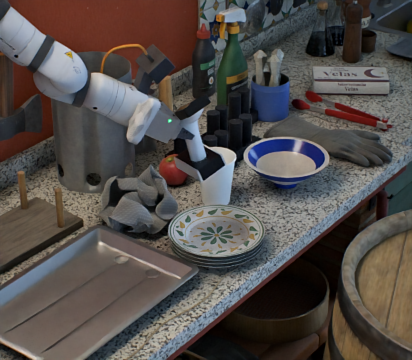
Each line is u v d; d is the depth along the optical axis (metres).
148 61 1.877
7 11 1.720
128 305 1.961
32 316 1.933
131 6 2.556
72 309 1.951
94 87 1.836
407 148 2.513
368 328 1.989
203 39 2.698
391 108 2.710
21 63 1.763
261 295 2.709
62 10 2.364
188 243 2.076
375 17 3.289
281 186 2.342
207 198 2.267
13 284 1.981
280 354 2.498
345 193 2.326
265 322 2.504
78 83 1.783
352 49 2.954
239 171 2.418
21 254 2.085
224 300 1.987
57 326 1.906
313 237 2.219
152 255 2.074
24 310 1.949
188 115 1.901
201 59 2.704
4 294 1.965
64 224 2.174
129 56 2.608
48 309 1.951
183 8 2.729
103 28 2.496
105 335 1.836
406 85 2.836
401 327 2.021
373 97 2.770
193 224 2.153
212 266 2.042
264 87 2.599
